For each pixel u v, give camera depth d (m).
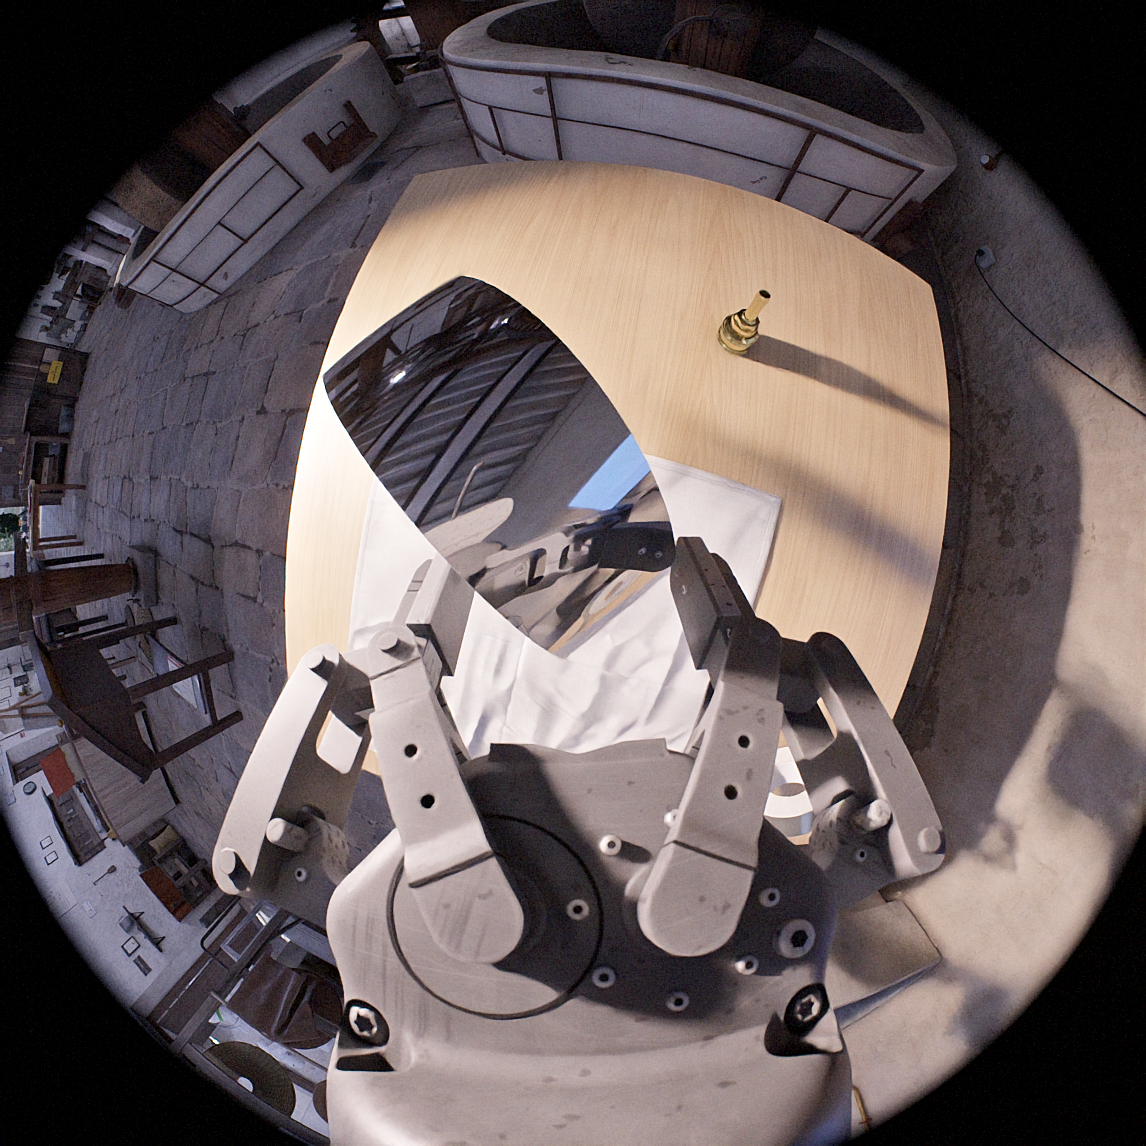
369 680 0.069
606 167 0.214
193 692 0.993
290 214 0.751
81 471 1.235
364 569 0.299
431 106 0.648
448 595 0.090
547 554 0.079
